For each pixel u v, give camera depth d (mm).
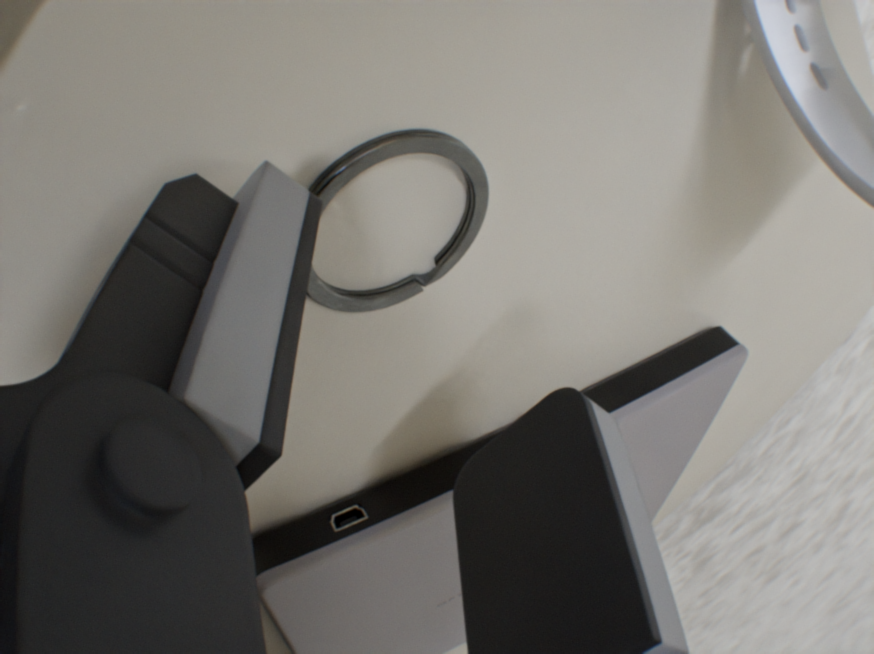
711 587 340
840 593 293
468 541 84
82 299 88
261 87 81
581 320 157
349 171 94
